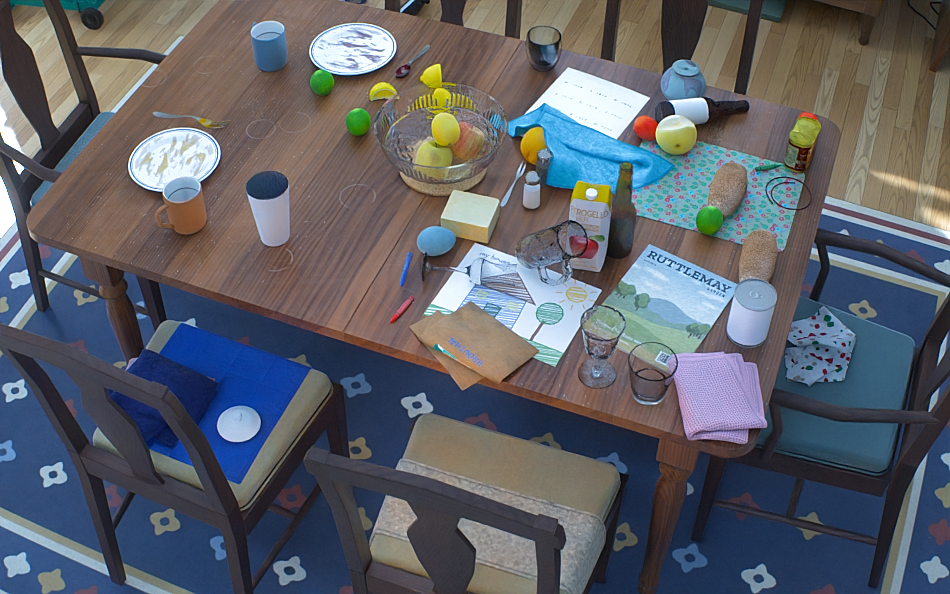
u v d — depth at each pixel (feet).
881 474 8.199
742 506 9.009
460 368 7.475
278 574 9.306
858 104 13.136
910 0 14.585
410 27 9.822
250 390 8.576
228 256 8.119
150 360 8.450
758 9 9.854
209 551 9.435
